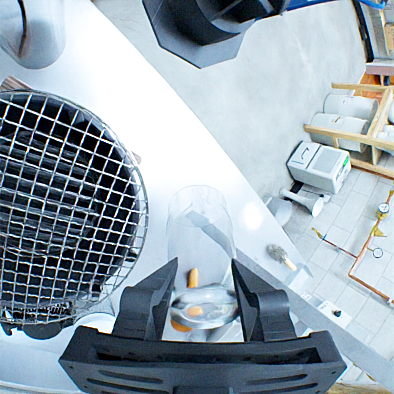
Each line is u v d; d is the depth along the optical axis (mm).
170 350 94
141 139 347
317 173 1727
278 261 693
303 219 1959
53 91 248
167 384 80
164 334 557
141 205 388
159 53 1089
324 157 1757
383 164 1674
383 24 1719
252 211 563
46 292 228
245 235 584
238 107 1512
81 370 81
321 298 1474
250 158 1750
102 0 810
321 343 92
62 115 182
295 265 860
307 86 1853
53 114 179
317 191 2017
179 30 295
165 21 282
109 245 267
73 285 247
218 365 75
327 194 1928
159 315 146
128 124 326
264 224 616
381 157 1719
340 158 1647
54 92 250
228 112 1482
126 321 108
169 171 396
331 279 1506
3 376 237
